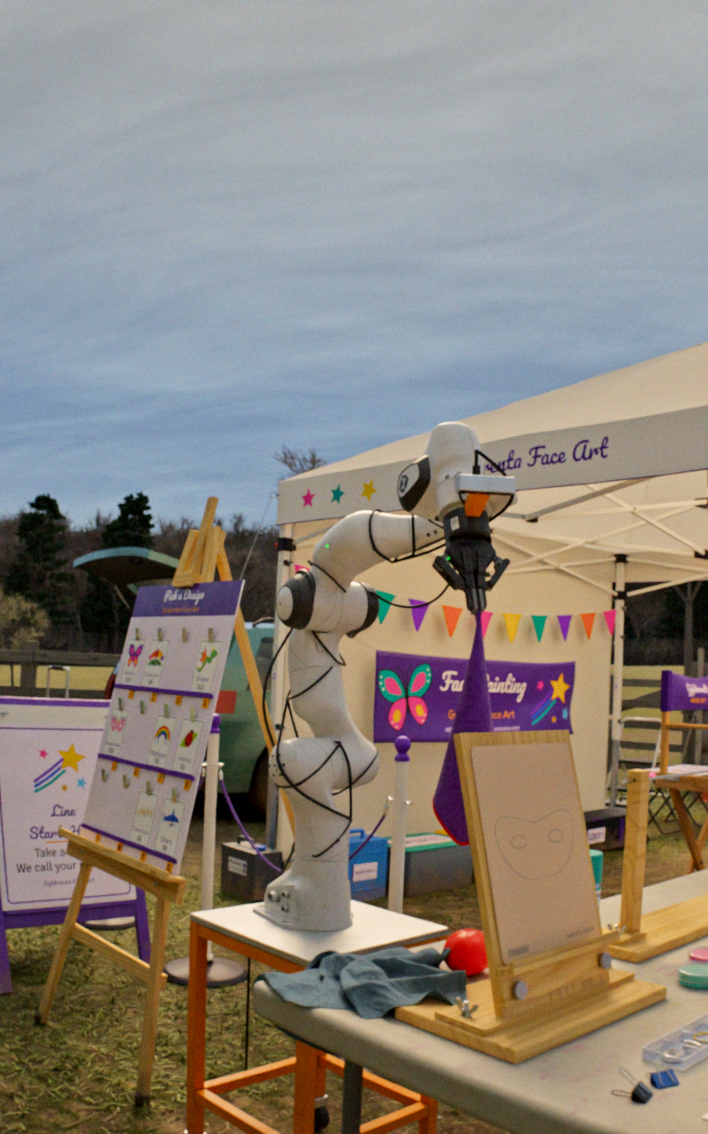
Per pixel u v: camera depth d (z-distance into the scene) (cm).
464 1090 82.1
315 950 166.8
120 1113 204.0
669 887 165.3
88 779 322.8
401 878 253.1
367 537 178.6
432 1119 180.5
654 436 316.3
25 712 315.6
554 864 104.6
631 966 117.3
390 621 520.4
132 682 271.8
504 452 366.4
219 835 597.9
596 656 651.4
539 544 615.0
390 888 253.1
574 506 585.5
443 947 115.0
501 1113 78.6
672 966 116.8
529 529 600.2
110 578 735.1
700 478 562.6
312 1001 101.6
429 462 160.0
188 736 241.4
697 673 931.5
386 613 507.8
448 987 101.6
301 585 185.8
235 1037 260.7
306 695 190.0
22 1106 198.4
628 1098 76.5
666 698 366.3
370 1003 99.1
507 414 458.7
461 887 479.0
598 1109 74.4
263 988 106.5
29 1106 201.2
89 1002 278.6
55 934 349.2
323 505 445.7
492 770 102.7
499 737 105.6
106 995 286.8
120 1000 283.5
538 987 96.1
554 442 348.5
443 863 470.1
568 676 614.6
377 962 110.1
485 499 147.2
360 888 440.2
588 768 638.8
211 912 189.4
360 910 198.3
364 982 104.0
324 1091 205.6
